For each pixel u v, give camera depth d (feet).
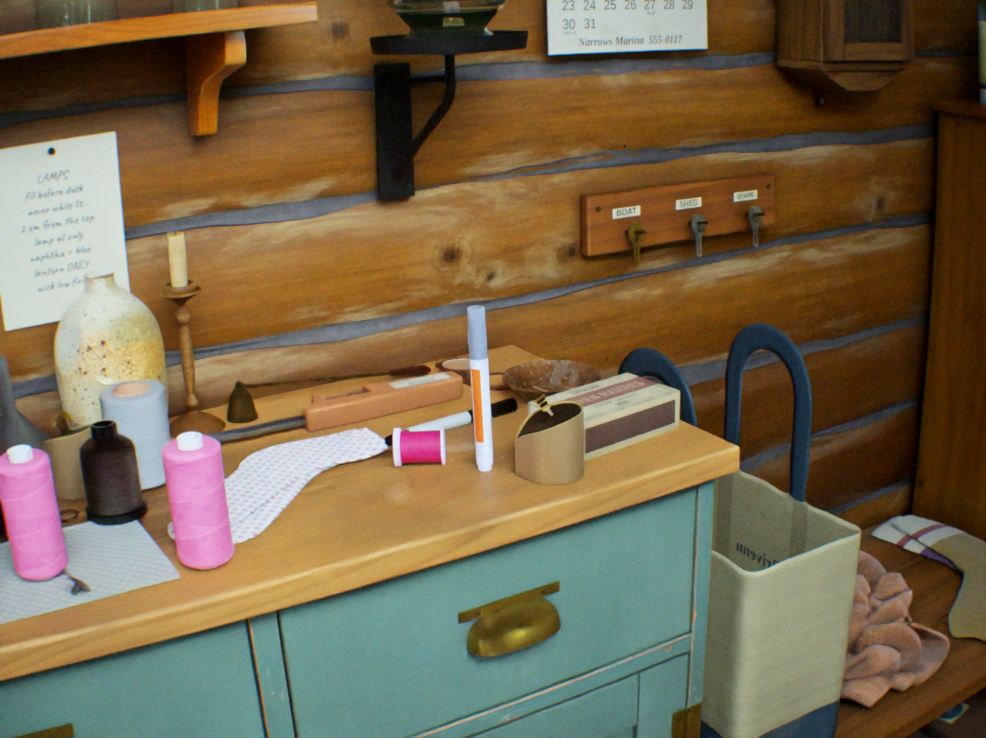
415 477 3.201
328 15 3.693
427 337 4.224
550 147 4.288
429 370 4.029
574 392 3.472
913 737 5.029
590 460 3.283
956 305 5.492
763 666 3.768
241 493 3.053
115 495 2.878
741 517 4.449
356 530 2.891
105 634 2.433
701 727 4.002
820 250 5.222
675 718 3.598
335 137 3.826
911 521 5.724
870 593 4.969
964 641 4.694
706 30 4.472
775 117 4.853
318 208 3.887
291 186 3.798
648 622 3.419
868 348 5.570
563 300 4.528
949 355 5.588
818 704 4.003
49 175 3.314
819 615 3.858
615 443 3.341
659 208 4.542
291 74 3.705
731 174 4.798
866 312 5.484
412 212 4.065
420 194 4.090
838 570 3.841
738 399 4.347
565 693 3.313
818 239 5.221
